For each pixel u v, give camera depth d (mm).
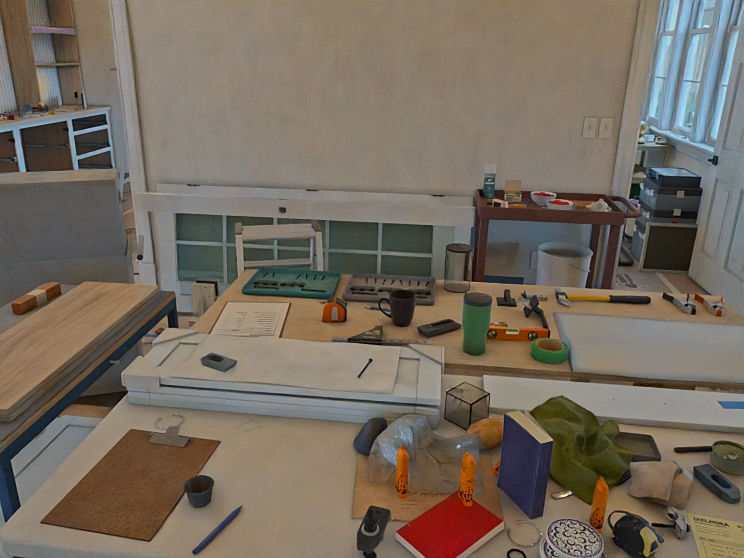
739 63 4180
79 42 7477
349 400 1511
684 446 1451
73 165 7050
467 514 1198
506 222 3825
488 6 3425
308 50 3624
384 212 3563
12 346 1832
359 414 1514
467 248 2278
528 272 3916
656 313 2148
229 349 1696
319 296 2218
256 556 1117
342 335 1944
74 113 6957
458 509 1209
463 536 1147
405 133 3717
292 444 1435
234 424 1507
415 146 3736
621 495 1286
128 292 2248
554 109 3566
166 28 3682
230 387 1531
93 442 1430
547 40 3447
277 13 3576
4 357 1767
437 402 1477
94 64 7545
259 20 3601
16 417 1550
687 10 5704
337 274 2436
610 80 3476
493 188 3650
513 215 3320
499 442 1402
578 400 1600
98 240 2683
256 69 3698
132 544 1139
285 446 1427
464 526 1169
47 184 2547
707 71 5070
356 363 1637
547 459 1175
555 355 1776
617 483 1318
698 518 1225
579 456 1394
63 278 2690
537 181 3716
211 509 1229
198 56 3714
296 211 3627
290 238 3098
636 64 3418
